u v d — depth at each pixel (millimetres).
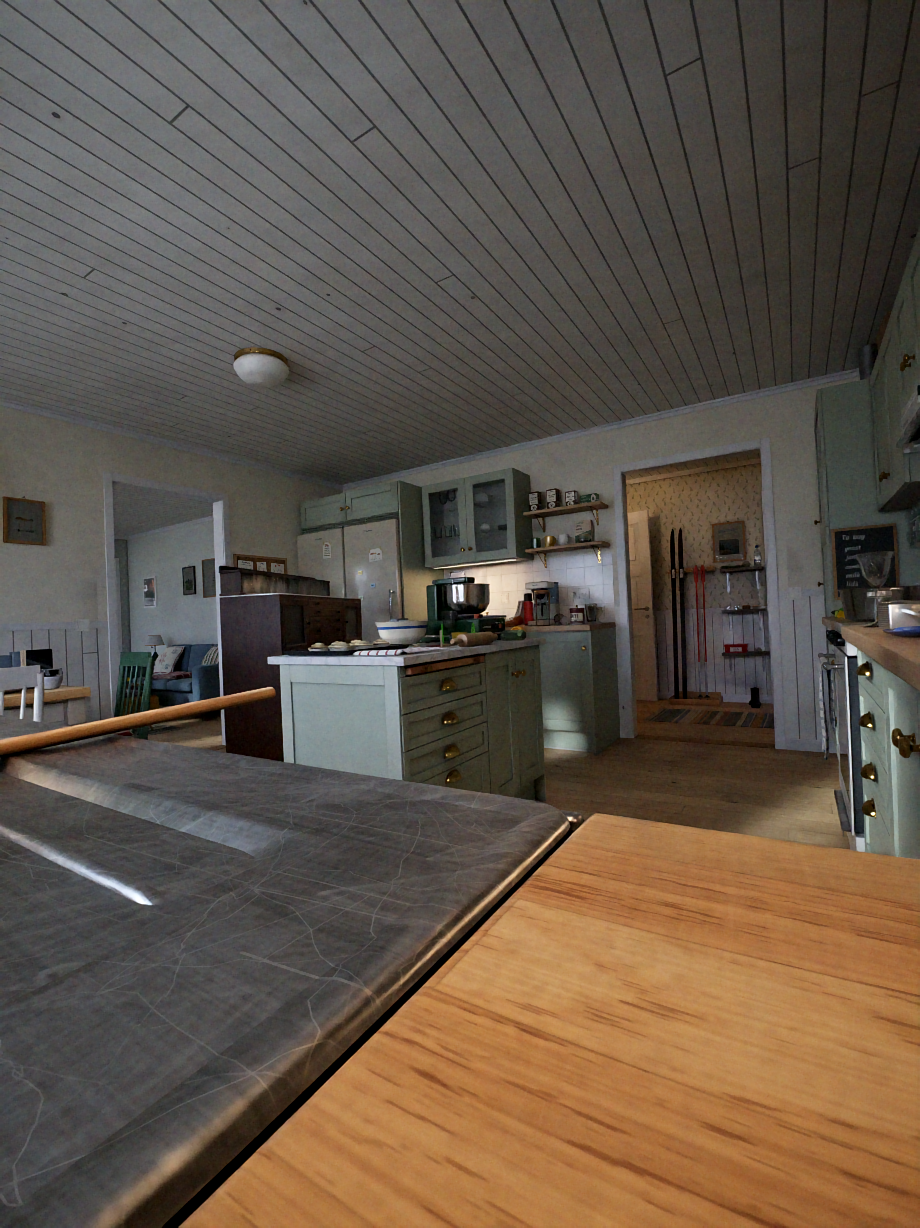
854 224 2037
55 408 3395
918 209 1960
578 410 3874
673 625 5625
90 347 2693
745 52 1374
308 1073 94
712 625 5578
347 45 1323
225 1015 108
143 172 1669
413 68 1390
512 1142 79
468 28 1296
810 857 165
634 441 4095
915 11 1271
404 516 4560
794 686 3562
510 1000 109
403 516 4548
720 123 1587
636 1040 97
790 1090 85
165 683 6035
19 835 222
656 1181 72
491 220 1963
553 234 2050
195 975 121
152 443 4001
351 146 1621
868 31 1321
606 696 3922
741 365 3241
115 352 2757
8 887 180
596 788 2984
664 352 3042
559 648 3833
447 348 2900
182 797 253
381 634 2516
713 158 1715
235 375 3089
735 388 3583
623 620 4148
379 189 1794
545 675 3893
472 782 2207
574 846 182
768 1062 90
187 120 1501
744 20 1293
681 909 140
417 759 1900
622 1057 93
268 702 3134
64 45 1275
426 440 4384
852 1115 80
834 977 111
